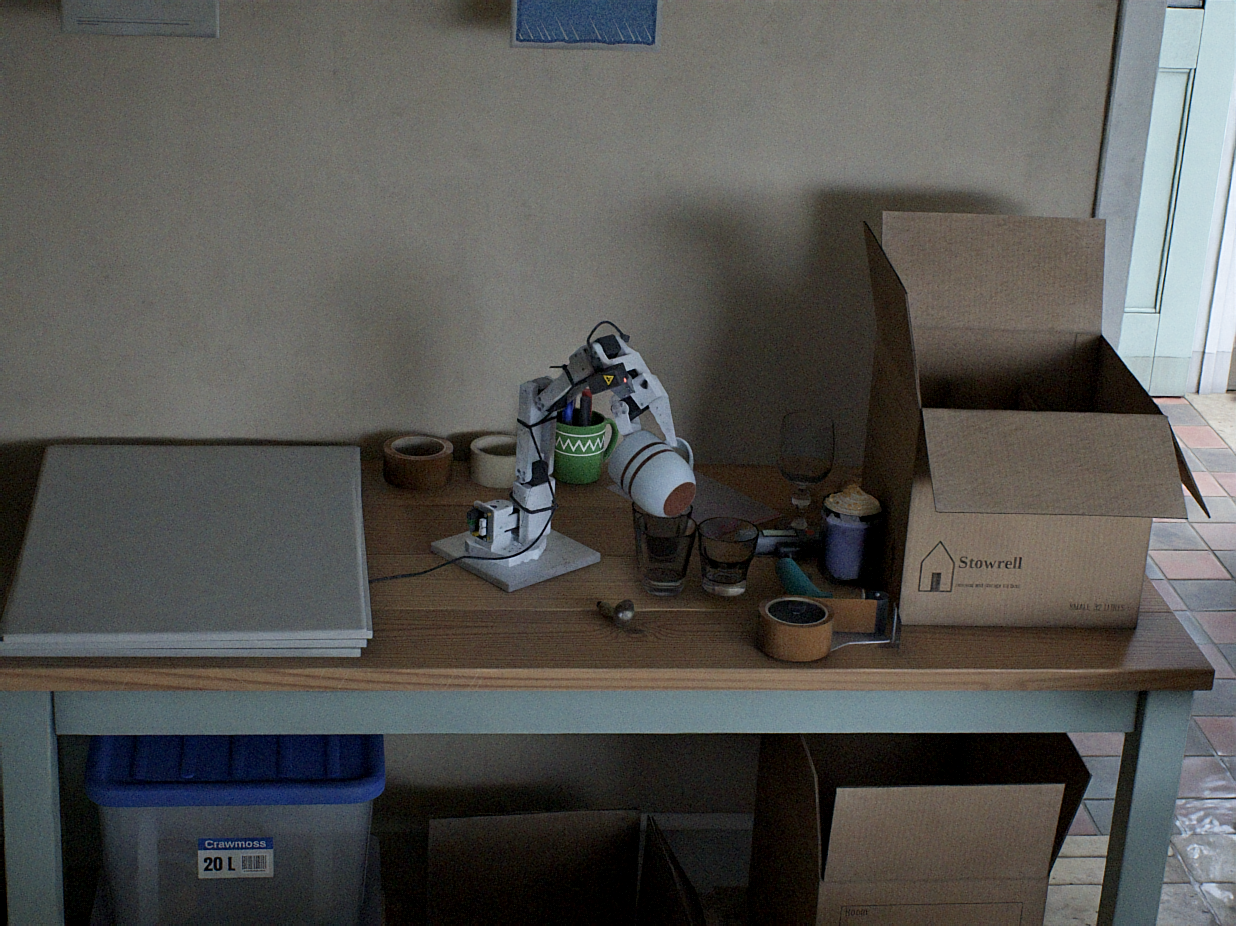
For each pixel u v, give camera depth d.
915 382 3.011
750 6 3.386
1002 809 3.194
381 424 3.566
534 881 3.608
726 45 3.403
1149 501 2.956
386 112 3.387
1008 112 3.487
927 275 3.324
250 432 3.549
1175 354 6.265
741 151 3.465
